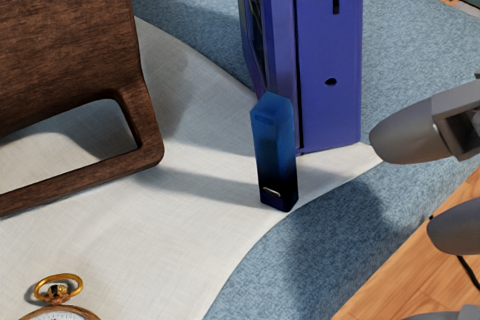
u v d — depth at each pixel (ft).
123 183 1.603
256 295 1.440
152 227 1.537
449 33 1.772
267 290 1.444
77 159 1.647
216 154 1.626
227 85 1.730
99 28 1.463
